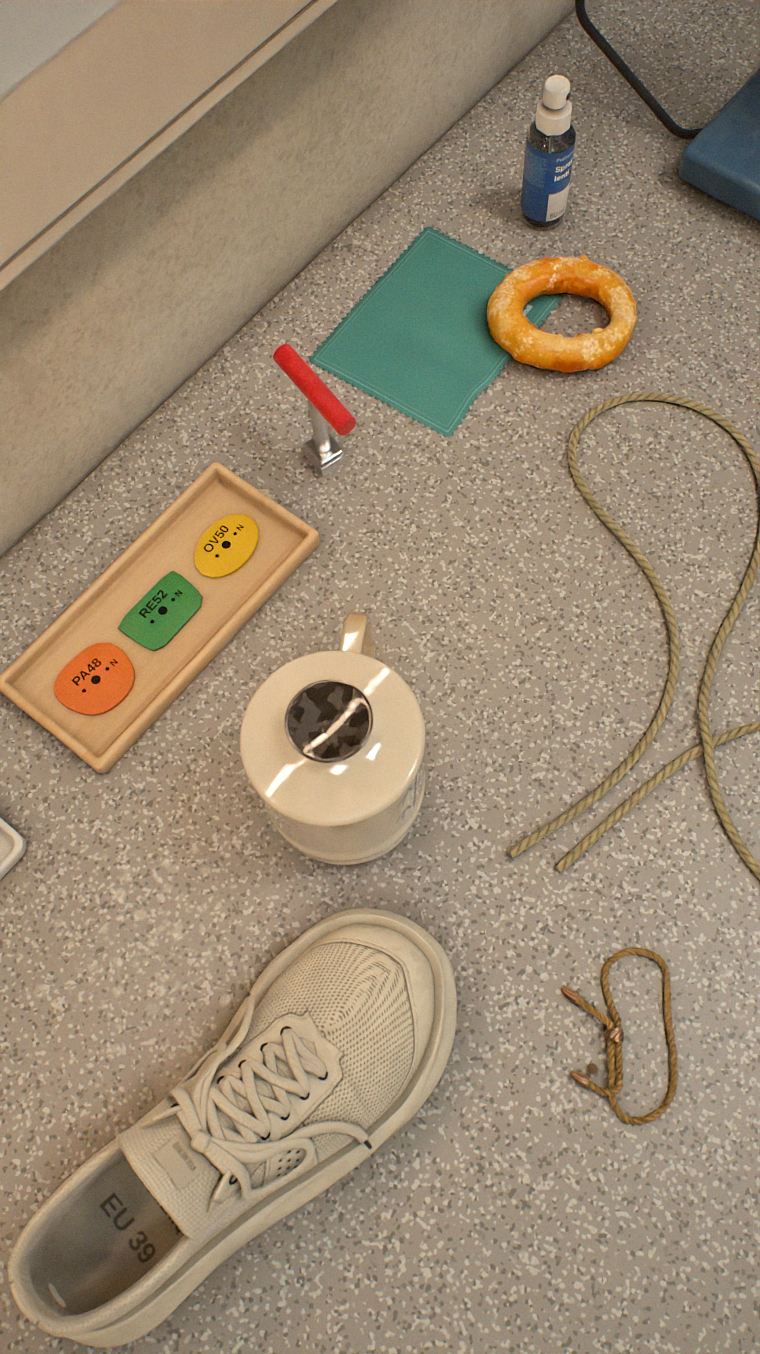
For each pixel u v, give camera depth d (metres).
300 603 0.713
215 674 0.696
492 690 0.687
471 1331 0.554
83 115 0.512
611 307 0.779
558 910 0.634
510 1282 0.562
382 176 0.839
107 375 0.715
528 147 0.771
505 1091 0.597
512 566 0.720
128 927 0.636
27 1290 0.483
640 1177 0.579
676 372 0.776
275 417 0.769
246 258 0.762
